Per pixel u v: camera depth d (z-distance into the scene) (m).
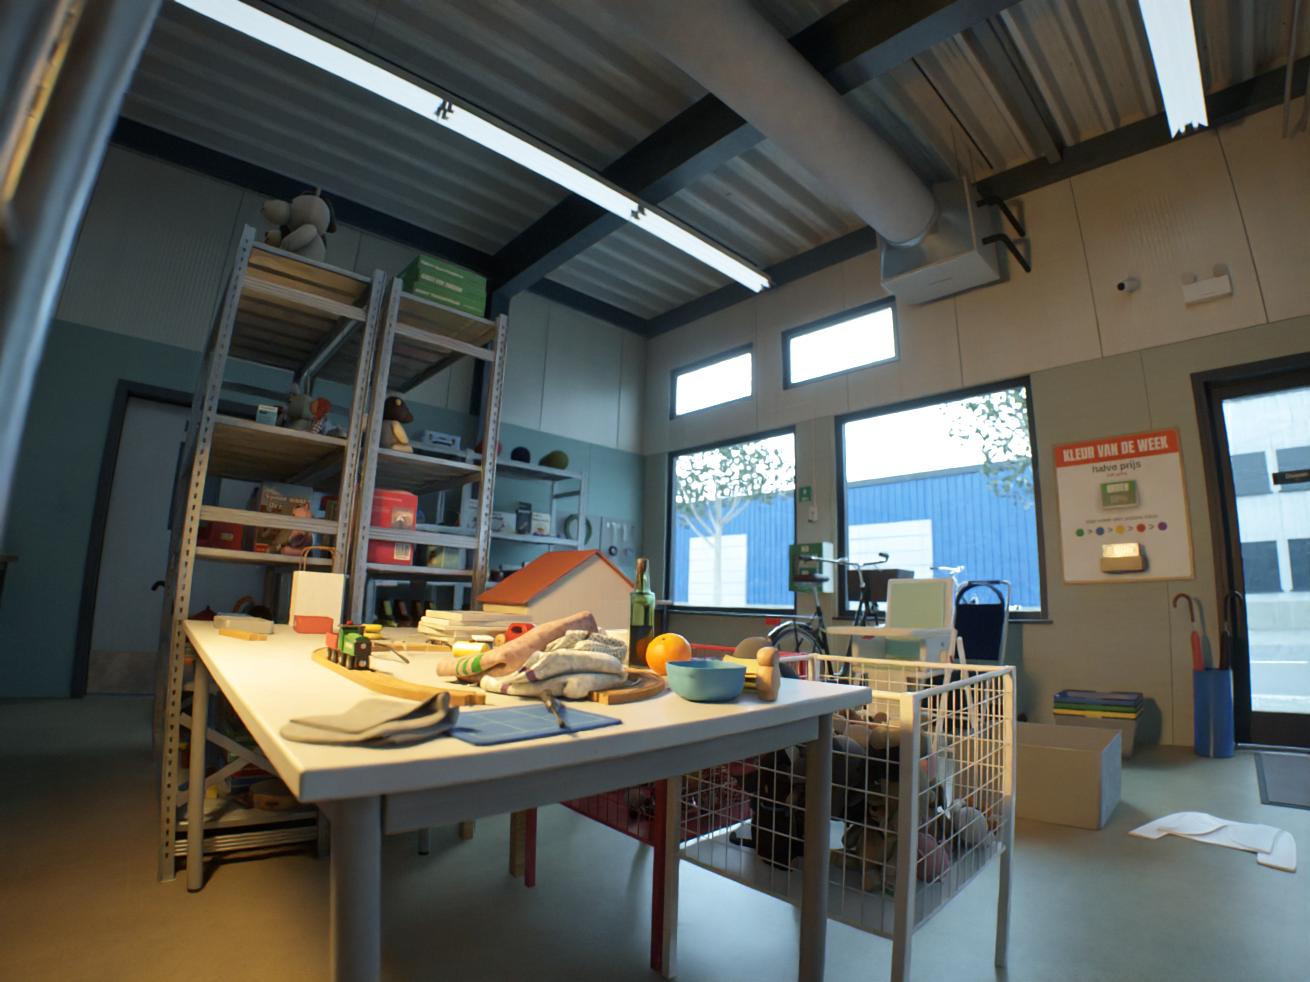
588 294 6.647
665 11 2.306
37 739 2.390
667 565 6.571
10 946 1.067
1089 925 1.359
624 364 7.065
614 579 2.193
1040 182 4.125
